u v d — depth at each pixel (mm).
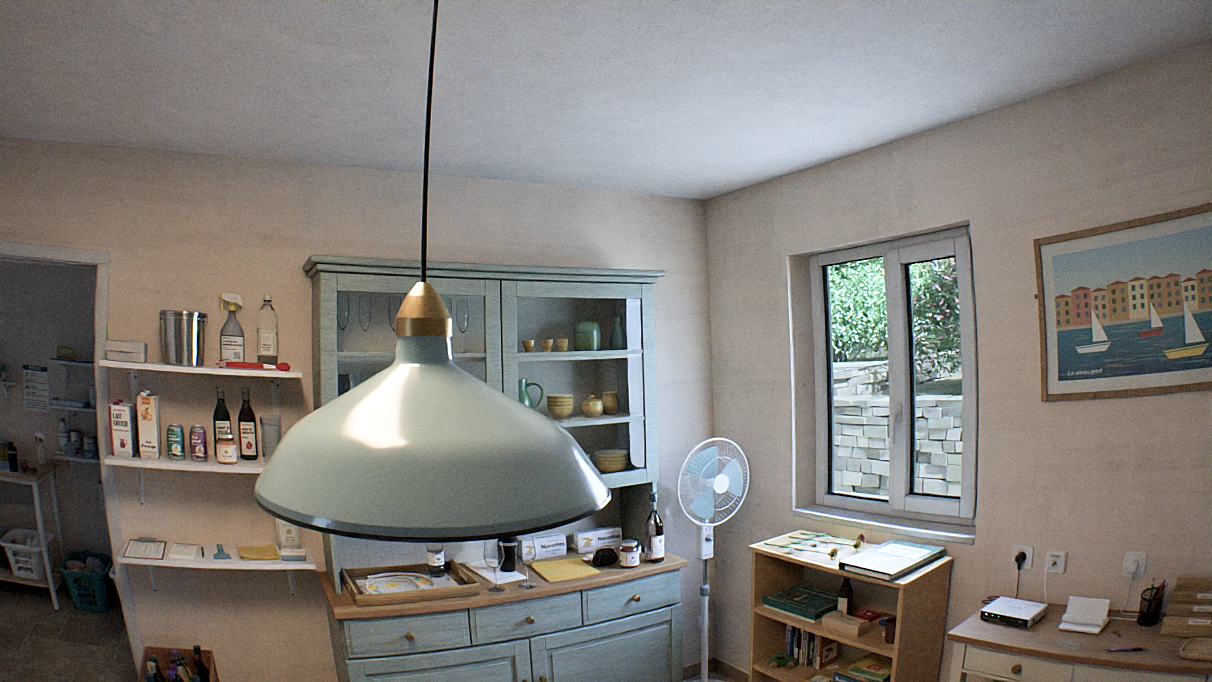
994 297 2059
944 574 1995
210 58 1516
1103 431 1626
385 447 583
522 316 2888
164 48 1417
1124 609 1392
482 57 1678
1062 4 1321
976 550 1952
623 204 3262
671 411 3201
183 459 1966
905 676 1834
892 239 2601
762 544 2526
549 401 2726
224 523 2101
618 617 2390
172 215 2220
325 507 539
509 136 2347
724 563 3112
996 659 1486
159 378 2088
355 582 2150
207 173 2318
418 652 1994
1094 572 1531
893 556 2068
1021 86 1870
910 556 2033
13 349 3047
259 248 2388
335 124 2116
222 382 2220
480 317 2792
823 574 2529
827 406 2860
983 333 2083
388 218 2681
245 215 2378
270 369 2238
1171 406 1430
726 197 3369
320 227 2530
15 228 1841
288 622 2128
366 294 2565
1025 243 1969
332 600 1960
